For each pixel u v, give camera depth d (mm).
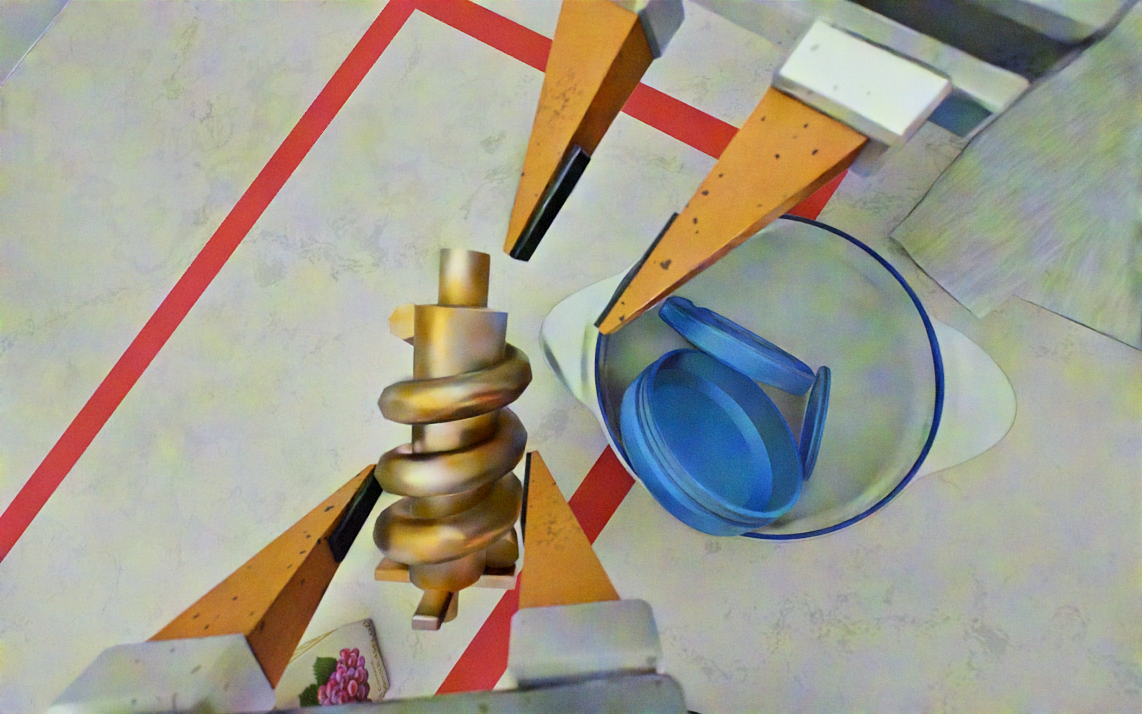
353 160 272
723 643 196
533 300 238
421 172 263
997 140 206
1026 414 193
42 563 257
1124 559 179
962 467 193
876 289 163
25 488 268
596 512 214
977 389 144
